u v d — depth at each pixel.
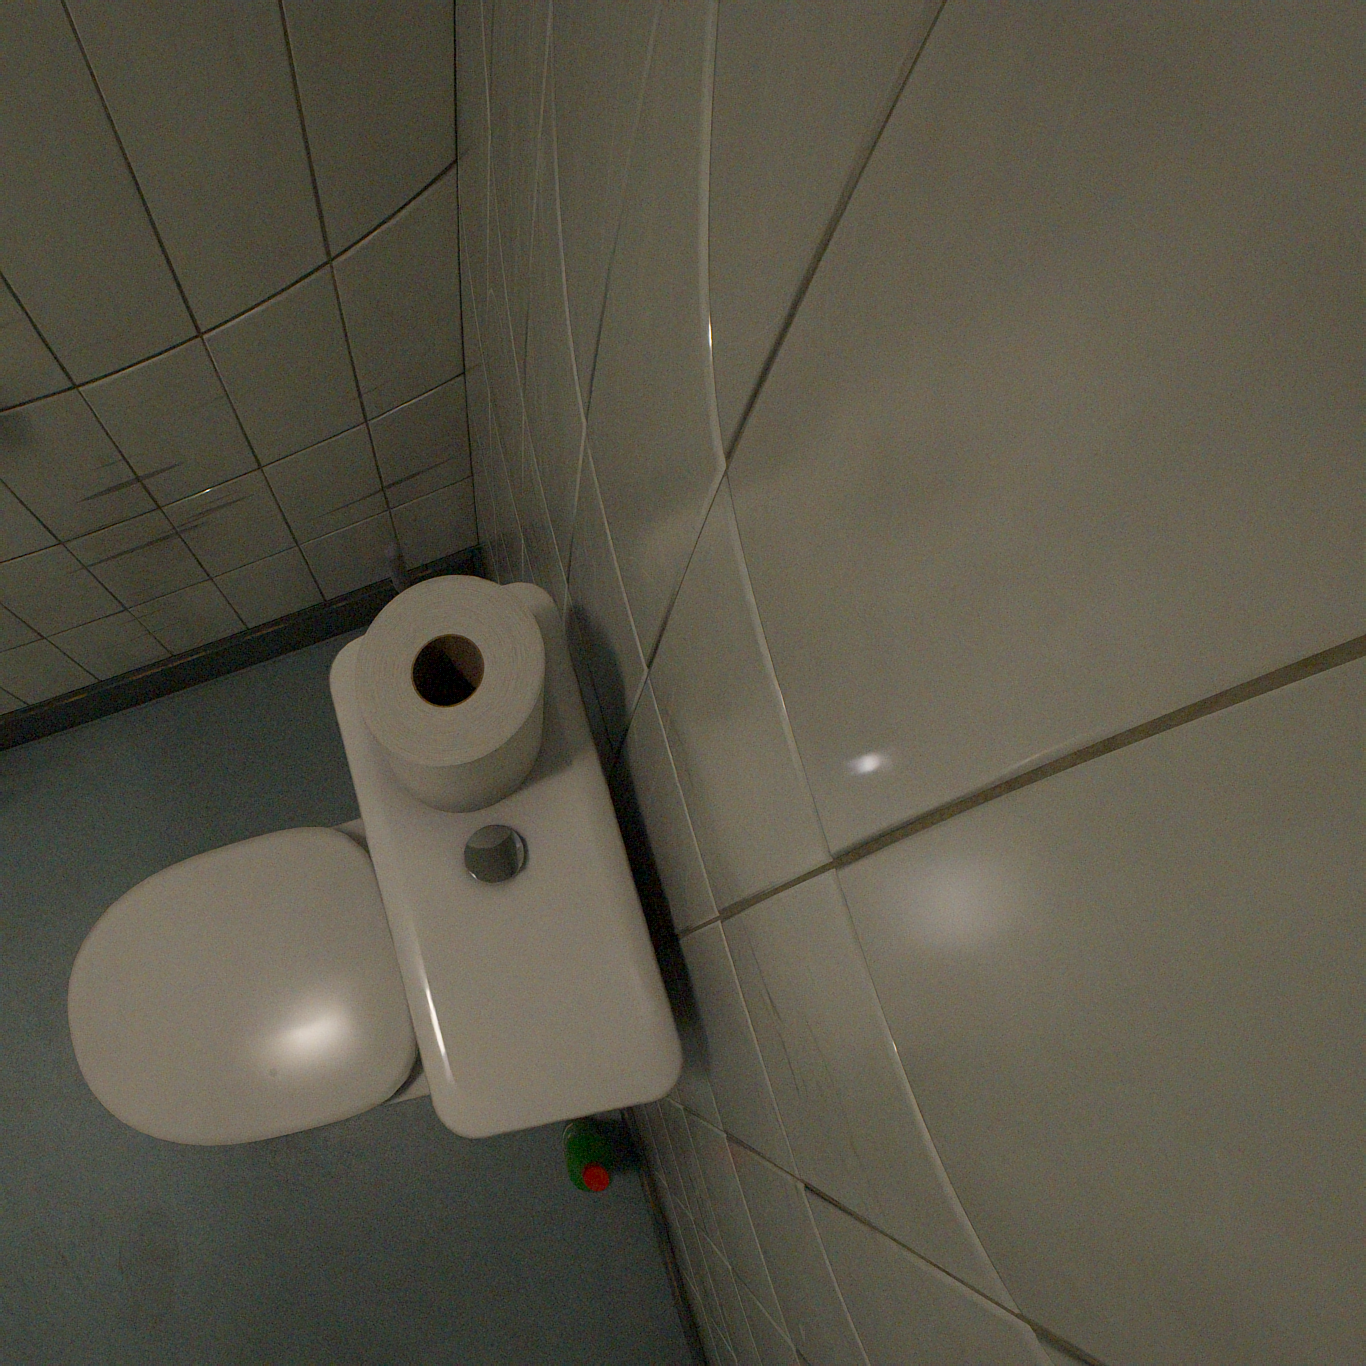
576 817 0.485
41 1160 1.422
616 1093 0.472
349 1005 0.852
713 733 0.341
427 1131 1.287
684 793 0.412
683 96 0.301
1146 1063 0.169
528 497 0.668
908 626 0.193
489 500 0.954
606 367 0.387
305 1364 1.304
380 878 0.510
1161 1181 0.179
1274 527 0.137
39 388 0.853
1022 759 0.170
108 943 0.918
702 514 0.299
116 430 0.899
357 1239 1.300
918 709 0.195
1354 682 0.133
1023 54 0.178
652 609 0.386
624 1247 1.217
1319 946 0.142
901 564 0.193
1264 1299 0.177
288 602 1.259
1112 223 0.158
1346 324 0.134
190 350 0.841
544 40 0.469
